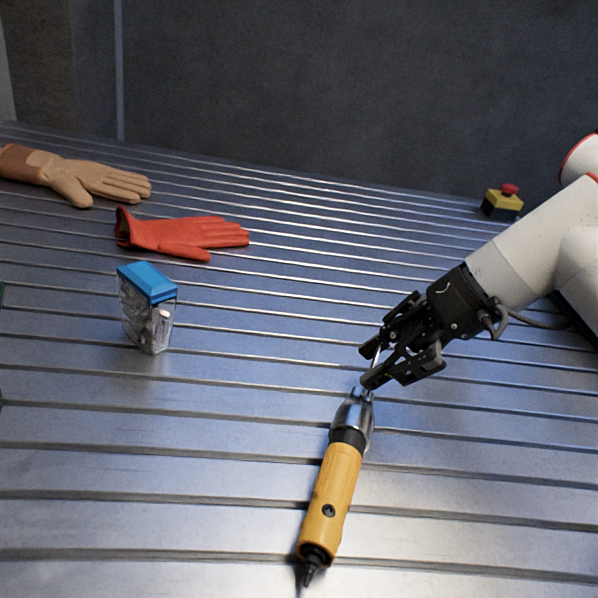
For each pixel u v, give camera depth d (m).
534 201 2.146
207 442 0.560
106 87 1.599
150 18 1.704
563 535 0.554
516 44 1.799
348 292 0.874
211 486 0.517
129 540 0.459
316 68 1.808
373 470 0.572
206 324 0.728
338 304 0.837
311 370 0.689
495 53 1.811
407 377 0.561
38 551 0.443
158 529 0.472
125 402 0.584
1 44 1.248
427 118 1.925
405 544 0.506
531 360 0.810
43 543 0.446
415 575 0.483
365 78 1.834
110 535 0.460
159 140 1.931
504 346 0.828
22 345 0.629
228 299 0.789
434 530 0.526
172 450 0.546
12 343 0.629
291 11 1.707
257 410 0.611
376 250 1.029
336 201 1.211
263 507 0.522
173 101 1.852
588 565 0.532
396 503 0.542
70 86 1.302
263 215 1.063
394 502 0.543
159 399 0.597
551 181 2.098
